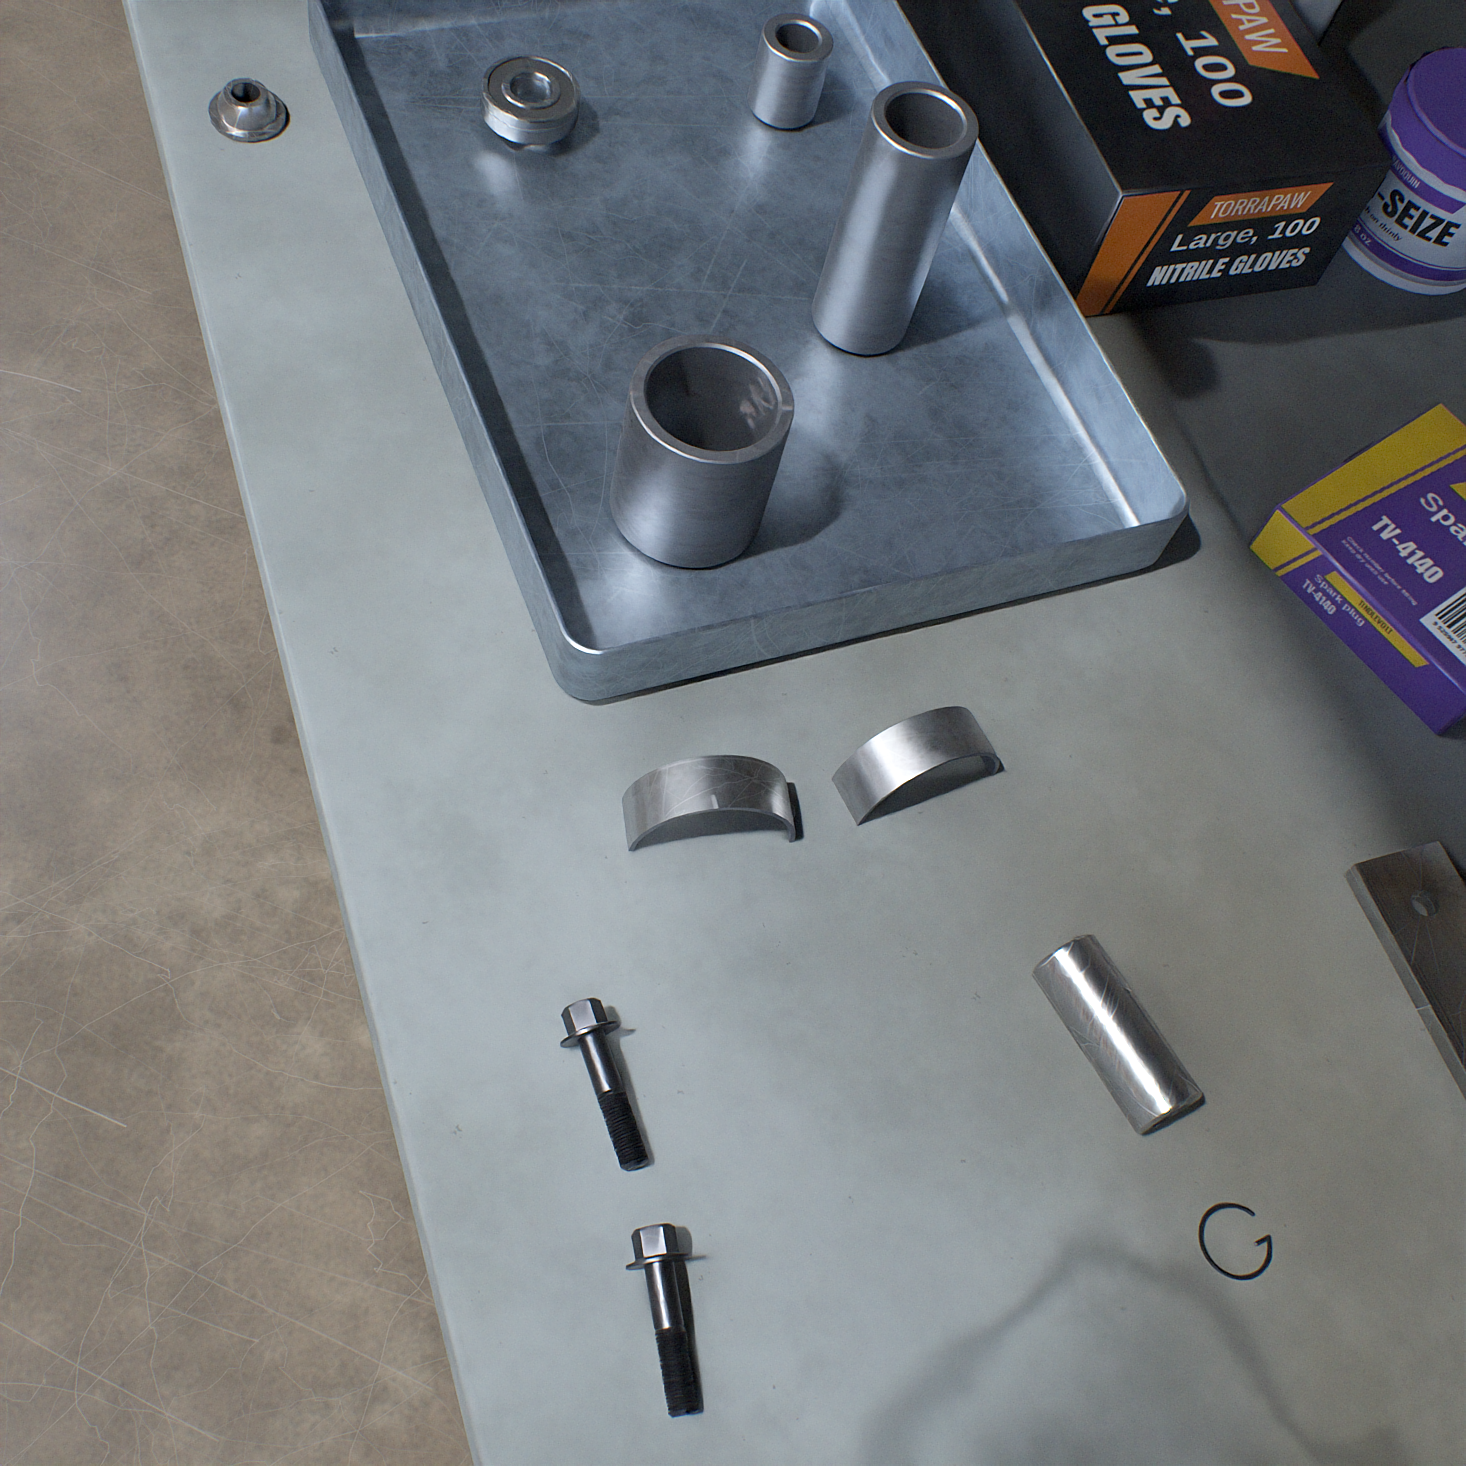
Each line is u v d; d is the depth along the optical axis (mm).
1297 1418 522
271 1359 690
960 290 726
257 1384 685
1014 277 720
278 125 707
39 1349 679
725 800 561
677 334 689
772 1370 504
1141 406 713
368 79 730
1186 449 705
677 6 784
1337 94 719
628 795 579
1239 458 708
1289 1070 577
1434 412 700
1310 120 708
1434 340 760
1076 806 614
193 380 917
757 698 615
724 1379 501
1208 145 691
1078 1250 536
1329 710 653
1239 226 709
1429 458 687
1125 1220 543
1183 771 629
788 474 663
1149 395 717
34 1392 671
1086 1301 529
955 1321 519
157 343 924
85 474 877
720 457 582
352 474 633
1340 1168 563
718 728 606
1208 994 586
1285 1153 563
